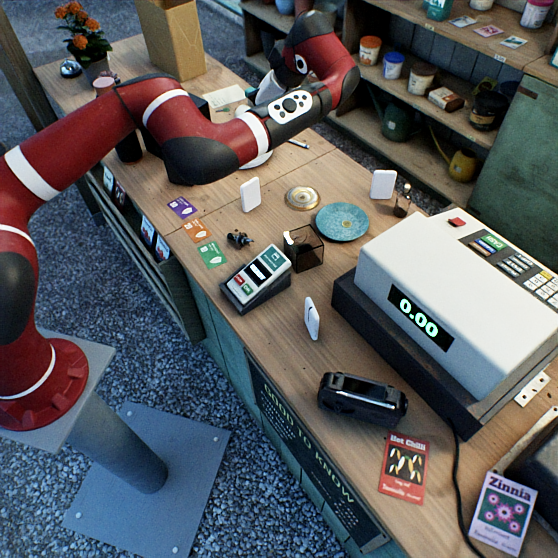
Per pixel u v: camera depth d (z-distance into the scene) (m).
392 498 0.772
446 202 2.471
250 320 1.010
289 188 1.286
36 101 1.885
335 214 1.207
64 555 1.520
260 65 3.387
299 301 1.038
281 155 1.383
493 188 2.114
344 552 1.495
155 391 1.881
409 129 2.651
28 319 0.719
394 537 0.742
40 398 0.859
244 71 3.541
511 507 0.718
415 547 0.725
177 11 1.501
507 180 2.028
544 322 0.725
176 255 1.153
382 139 2.751
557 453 0.685
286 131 0.865
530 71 1.703
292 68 1.019
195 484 1.631
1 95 3.444
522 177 1.956
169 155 0.795
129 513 1.580
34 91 1.855
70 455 1.726
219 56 3.717
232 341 1.274
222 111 1.550
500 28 1.913
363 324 0.930
